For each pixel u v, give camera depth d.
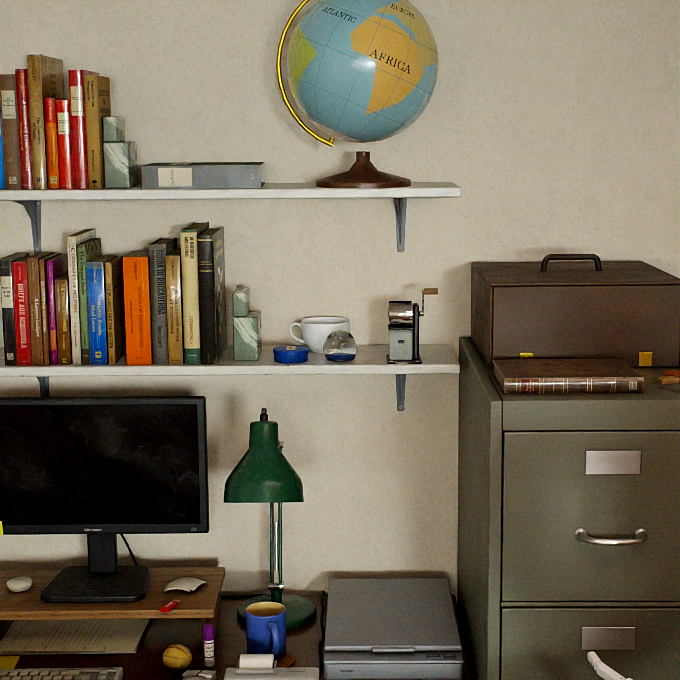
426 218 2.696
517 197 2.686
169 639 2.577
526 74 2.642
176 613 2.484
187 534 2.823
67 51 2.646
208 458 2.793
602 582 2.136
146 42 2.640
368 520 2.813
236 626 2.639
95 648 2.510
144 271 2.493
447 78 2.646
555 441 2.095
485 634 2.187
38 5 2.630
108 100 2.555
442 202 2.690
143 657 2.492
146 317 2.508
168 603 2.494
